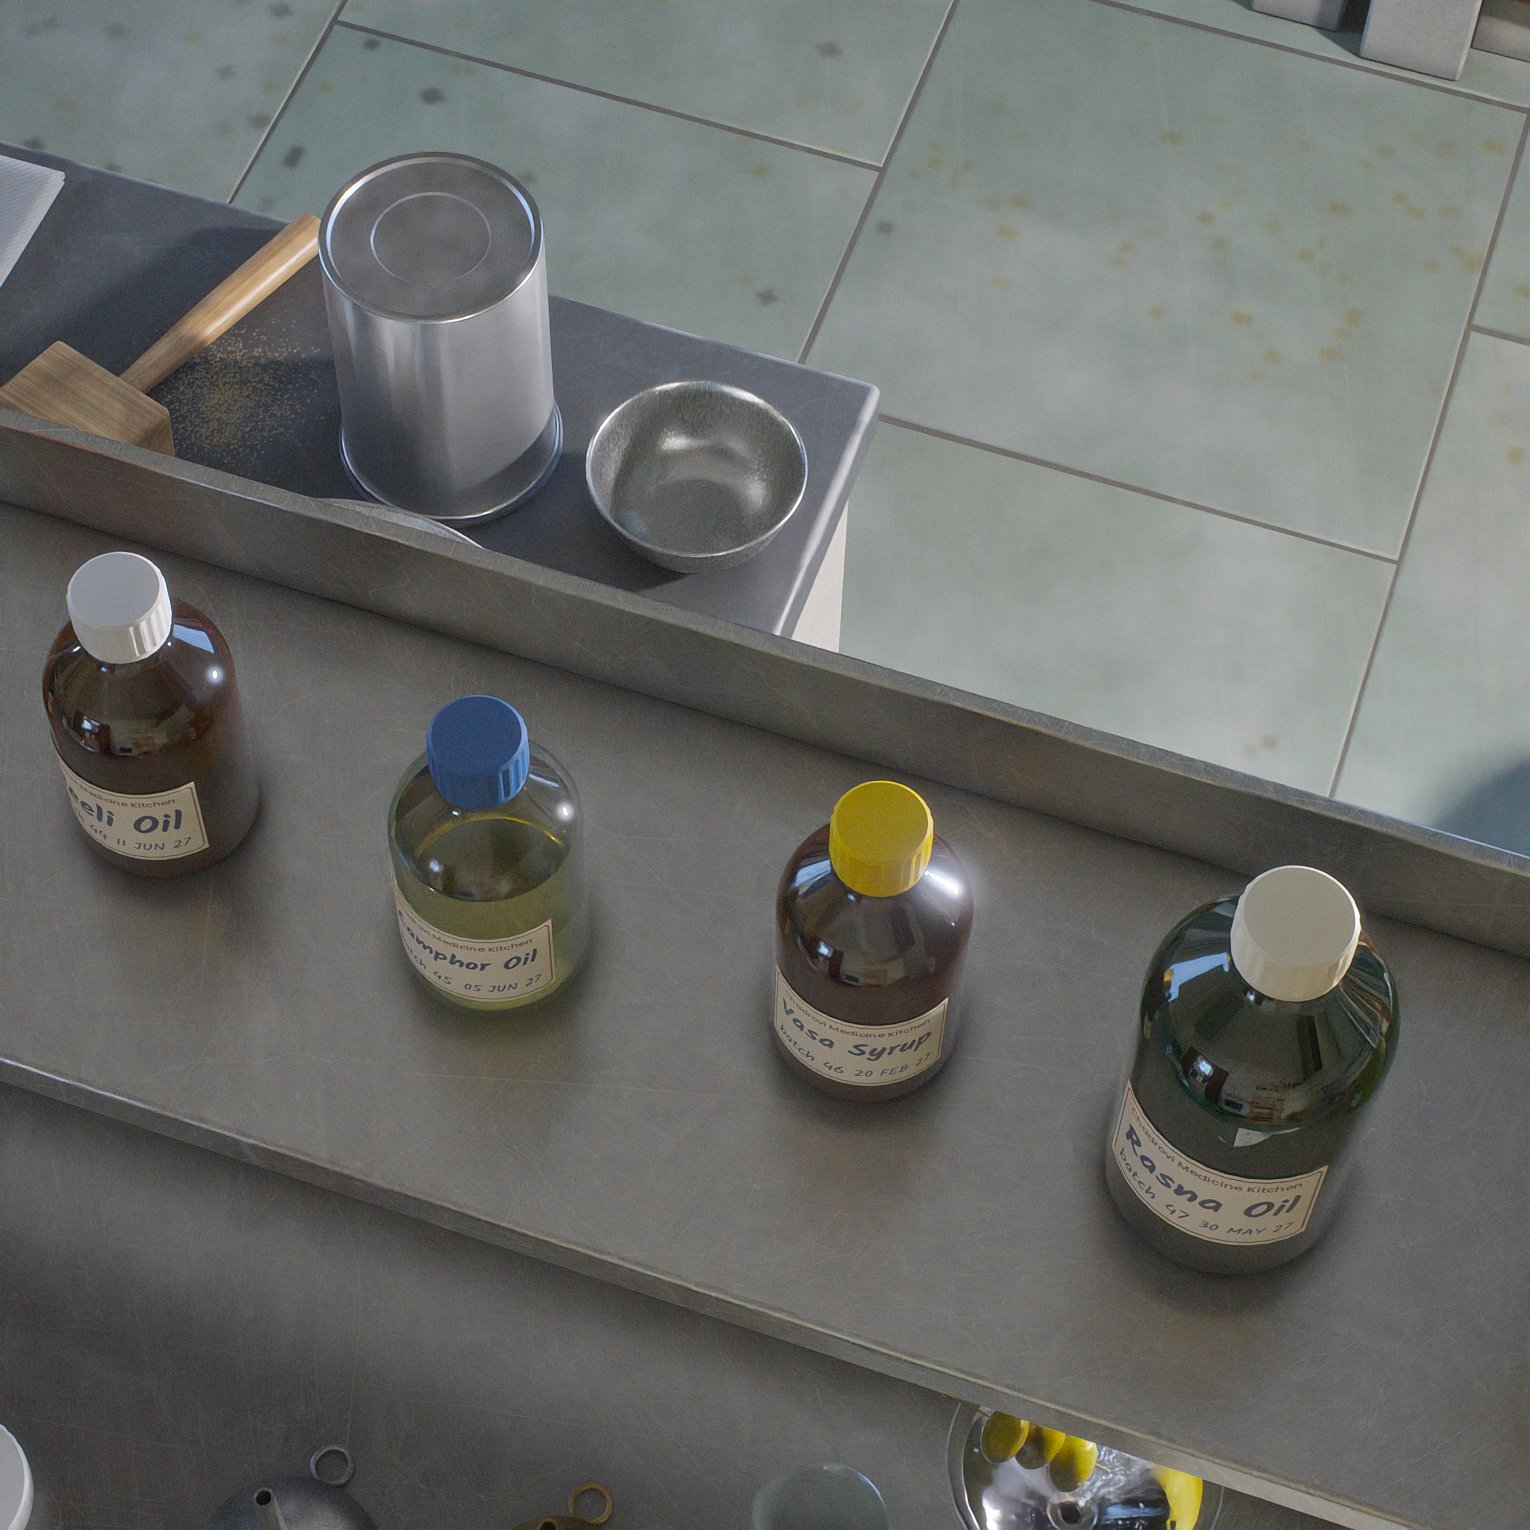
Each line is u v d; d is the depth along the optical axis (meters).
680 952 1.097
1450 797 2.742
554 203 3.077
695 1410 1.549
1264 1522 1.524
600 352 1.927
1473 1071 1.078
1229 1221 0.999
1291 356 2.992
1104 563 2.865
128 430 1.836
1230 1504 1.528
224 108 3.133
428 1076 1.071
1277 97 3.163
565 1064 1.074
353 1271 1.583
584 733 1.142
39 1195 1.602
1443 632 2.832
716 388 1.854
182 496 1.146
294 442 1.888
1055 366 2.982
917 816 0.979
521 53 3.178
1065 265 3.046
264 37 3.183
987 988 1.091
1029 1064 1.077
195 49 3.173
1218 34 3.207
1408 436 2.945
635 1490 1.527
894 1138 1.062
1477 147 3.133
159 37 3.181
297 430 1.893
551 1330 1.569
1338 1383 1.019
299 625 1.165
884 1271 1.037
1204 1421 1.012
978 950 1.099
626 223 3.065
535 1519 1.510
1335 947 0.915
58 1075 1.069
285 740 1.139
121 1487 1.524
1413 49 3.156
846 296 3.022
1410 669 2.811
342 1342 1.564
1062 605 2.841
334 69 3.163
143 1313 1.570
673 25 3.201
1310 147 3.129
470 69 3.166
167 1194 1.603
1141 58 3.188
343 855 1.115
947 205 3.083
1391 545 2.879
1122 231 3.069
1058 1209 1.049
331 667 1.155
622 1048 1.077
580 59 3.175
